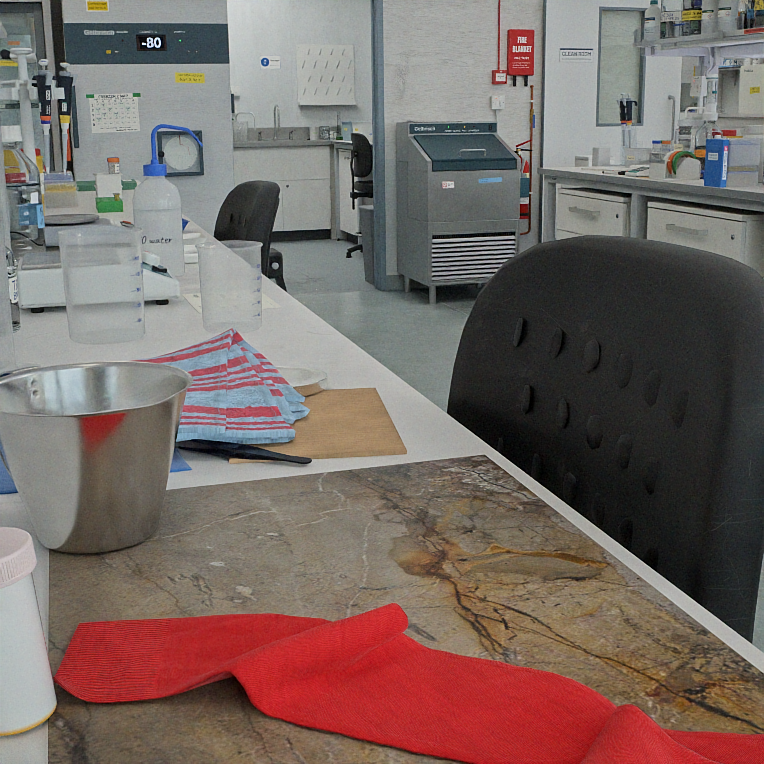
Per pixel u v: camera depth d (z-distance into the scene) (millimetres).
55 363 1037
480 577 544
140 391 637
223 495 666
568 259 768
